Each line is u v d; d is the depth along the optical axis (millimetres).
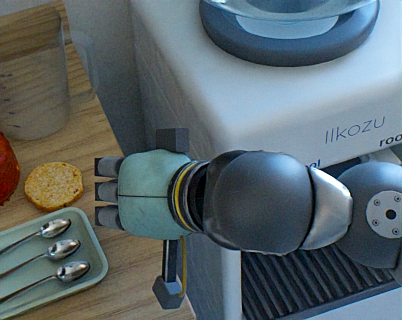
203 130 813
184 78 849
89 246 788
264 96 796
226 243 567
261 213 513
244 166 532
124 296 744
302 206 514
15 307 748
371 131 816
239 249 560
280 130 779
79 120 947
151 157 646
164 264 642
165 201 615
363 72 798
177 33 901
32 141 932
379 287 987
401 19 853
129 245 790
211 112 795
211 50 867
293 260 1039
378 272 1023
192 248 1085
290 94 791
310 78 805
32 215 842
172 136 644
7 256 798
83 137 923
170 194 605
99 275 751
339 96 782
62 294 742
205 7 893
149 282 752
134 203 627
